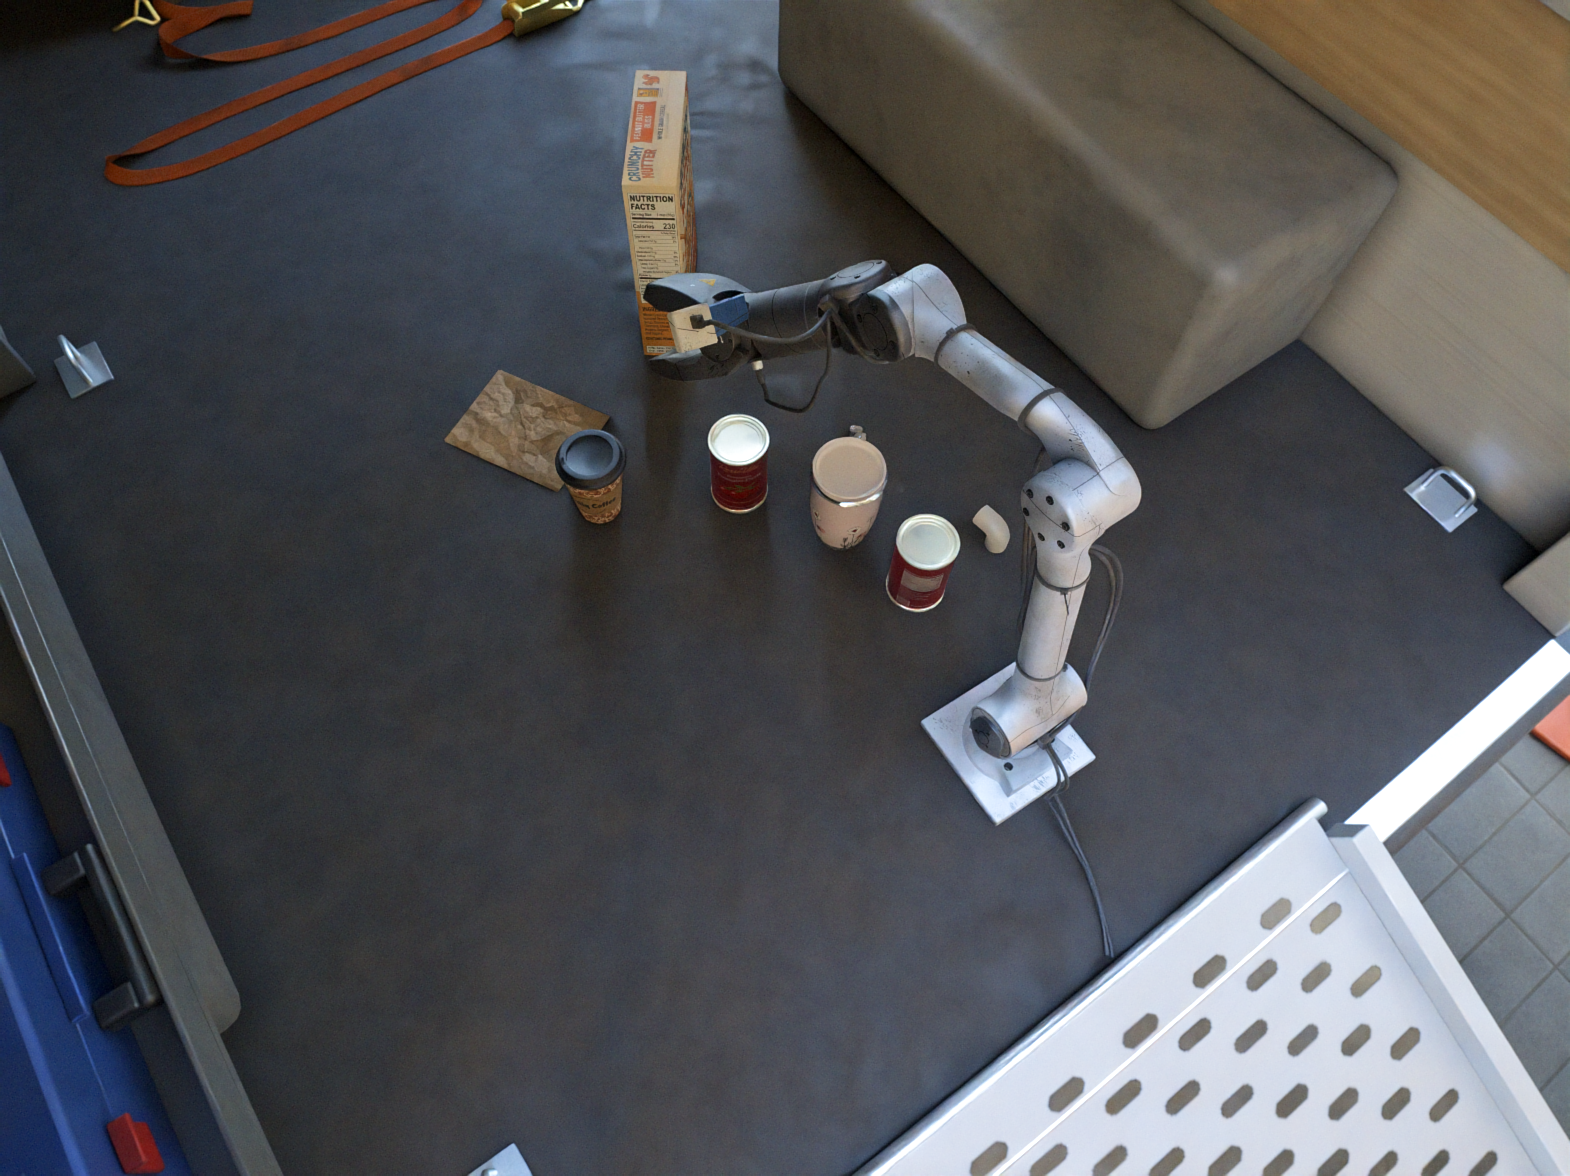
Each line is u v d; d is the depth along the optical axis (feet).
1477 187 3.977
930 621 4.356
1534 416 4.284
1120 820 3.994
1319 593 4.450
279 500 4.558
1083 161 4.210
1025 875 3.895
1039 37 4.490
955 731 4.101
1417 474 4.736
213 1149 2.424
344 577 4.395
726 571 4.443
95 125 5.605
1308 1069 3.743
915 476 4.674
